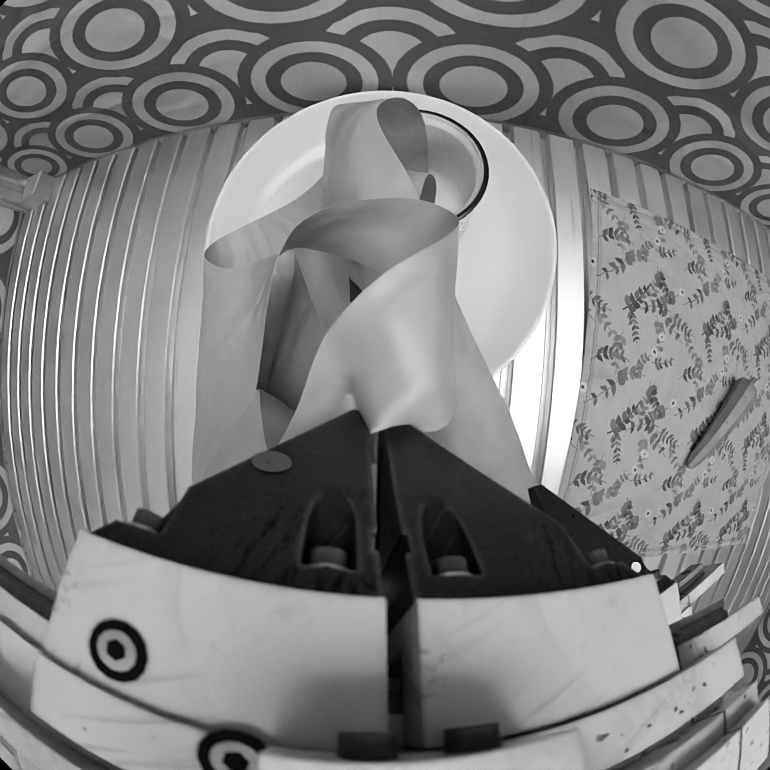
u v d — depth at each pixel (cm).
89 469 30.5
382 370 9.1
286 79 22.7
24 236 29.8
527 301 25.6
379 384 9.2
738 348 27.6
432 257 9.4
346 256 18.1
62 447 31.2
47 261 29.7
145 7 10.0
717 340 27.7
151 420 29.9
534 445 28.9
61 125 19.5
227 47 17.4
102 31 10.2
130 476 30.2
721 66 9.4
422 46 18.7
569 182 27.8
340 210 14.6
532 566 5.1
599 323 28.2
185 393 29.6
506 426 21.7
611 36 12.8
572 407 28.6
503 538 5.8
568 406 28.7
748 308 27.3
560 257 28.1
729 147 17.8
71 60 11.4
